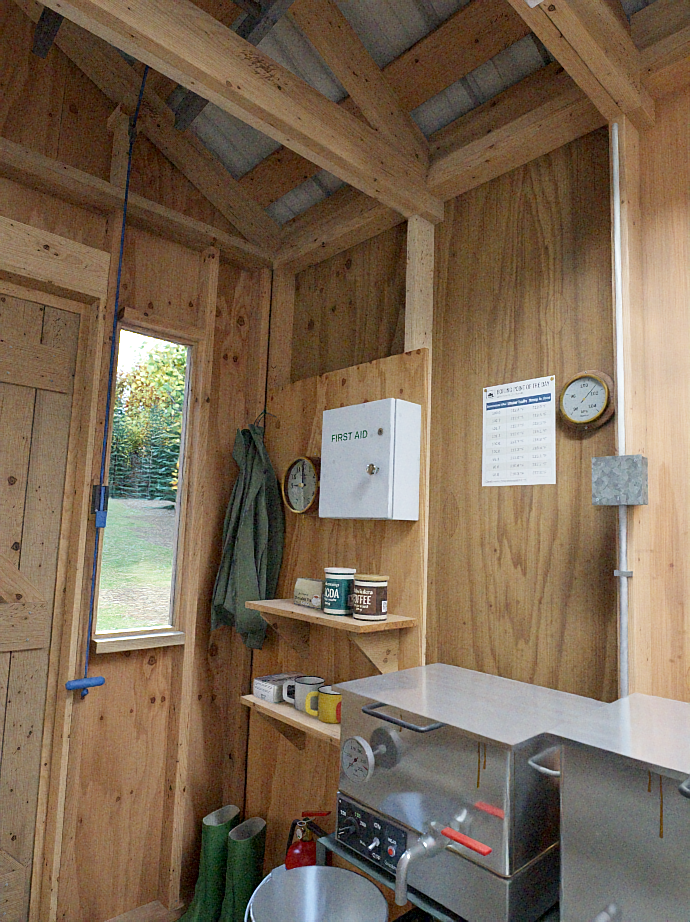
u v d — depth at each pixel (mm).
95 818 1829
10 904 1647
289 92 1392
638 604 1200
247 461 2058
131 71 1987
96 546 1759
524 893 955
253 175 2211
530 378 1520
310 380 2039
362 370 1845
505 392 1571
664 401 1269
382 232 2002
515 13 1443
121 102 1899
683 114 1299
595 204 1435
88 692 1712
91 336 1877
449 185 1715
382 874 1117
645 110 1298
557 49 1142
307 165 2079
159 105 2053
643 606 1218
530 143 1515
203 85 1273
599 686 1309
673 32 1295
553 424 1457
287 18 1697
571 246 1472
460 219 1751
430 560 1702
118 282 1850
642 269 1328
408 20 1582
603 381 1346
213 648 2152
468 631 1580
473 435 1635
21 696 1718
